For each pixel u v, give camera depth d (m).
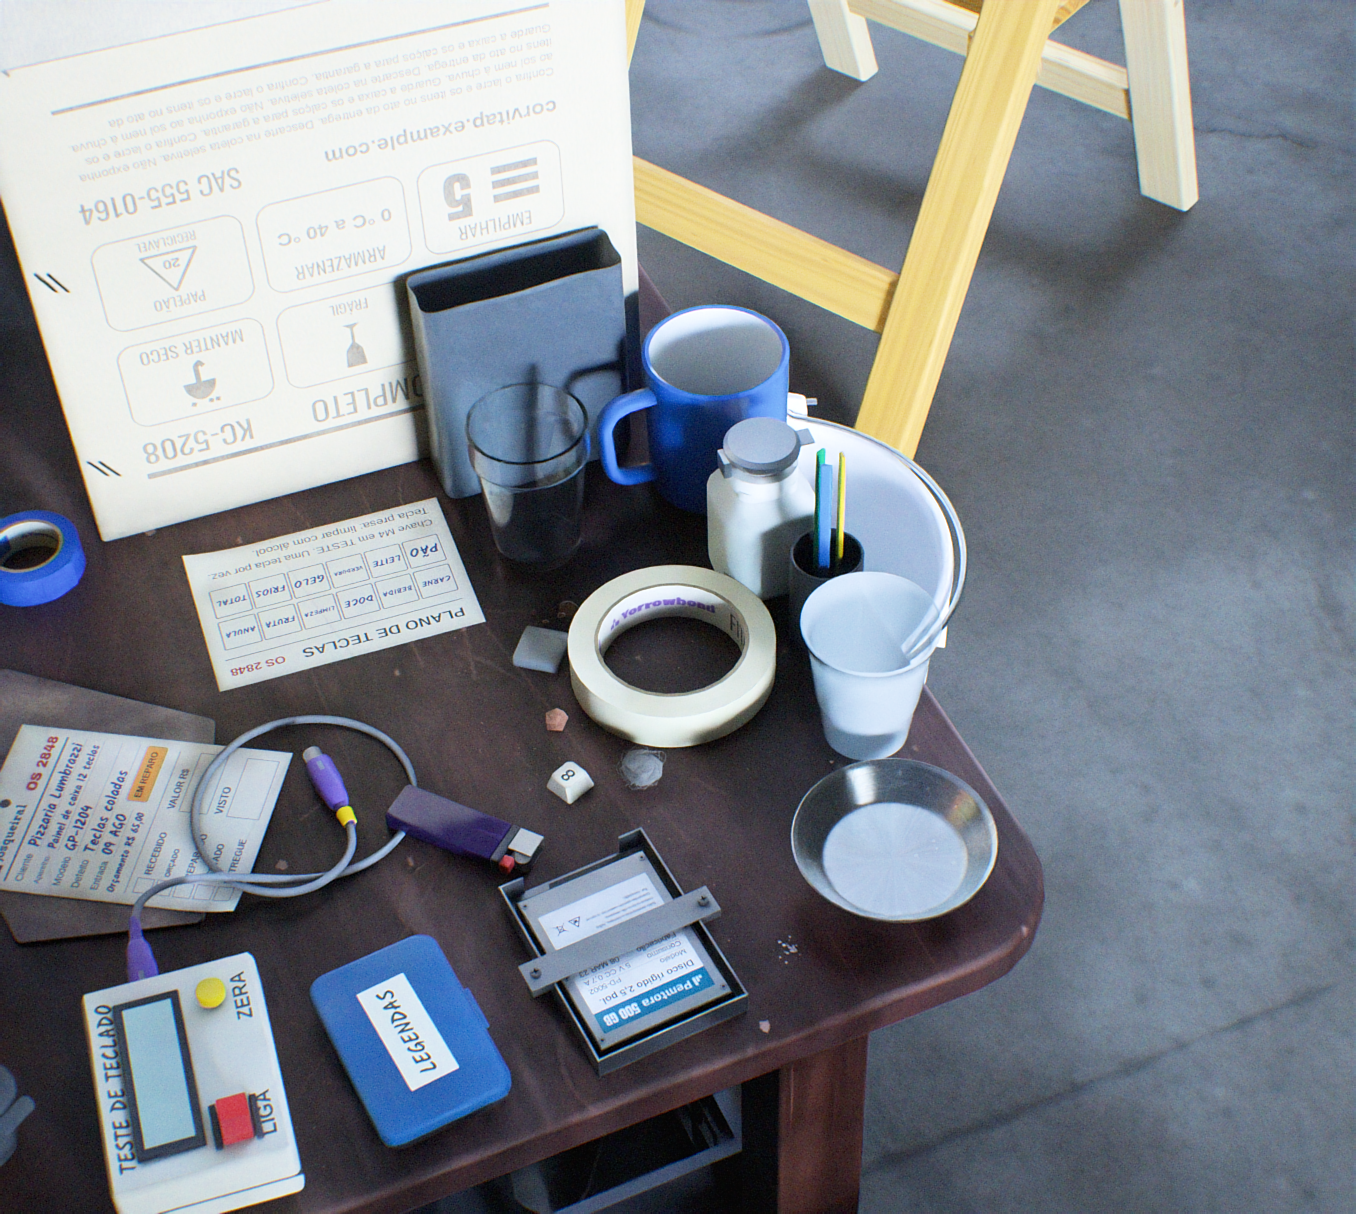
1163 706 1.920
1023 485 2.109
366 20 1.134
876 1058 1.693
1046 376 2.213
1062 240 2.359
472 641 1.246
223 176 1.168
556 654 1.237
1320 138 2.466
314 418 1.295
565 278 1.238
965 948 1.097
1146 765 1.876
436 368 1.248
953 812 1.130
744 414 1.248
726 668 1.226
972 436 2.158
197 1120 0.997
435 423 1.280
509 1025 1.075
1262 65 2.565
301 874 1.140
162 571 1.290
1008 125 1.947
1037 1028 1.706
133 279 1.190
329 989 1.071
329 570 1.286
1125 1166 1.625
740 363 1.315
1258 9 2.644
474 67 1.174
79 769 1.187
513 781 1.177
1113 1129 1.646
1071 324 2.266
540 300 1.240
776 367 1.290
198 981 1.049
